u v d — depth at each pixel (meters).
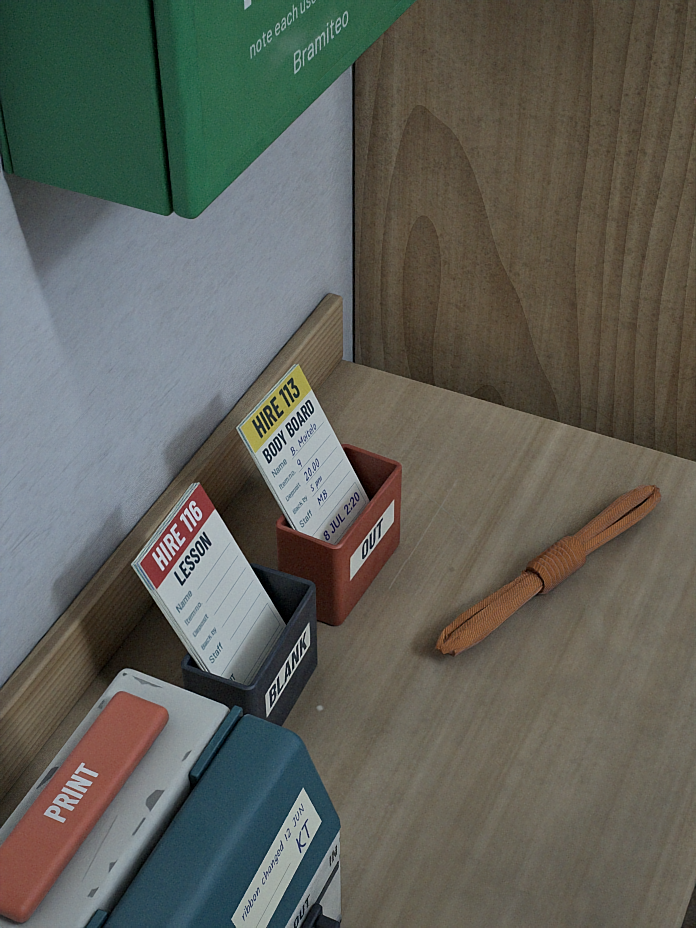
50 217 0.841
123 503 1.032
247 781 0.762
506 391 1.321
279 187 1.118
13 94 0.747
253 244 1.105
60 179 0.770
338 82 1.163
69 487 0.954
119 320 0.950
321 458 1.070
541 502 1.172
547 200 1.175
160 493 1.083
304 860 0.791
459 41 1.120
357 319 1.347
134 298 0.960
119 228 0.916
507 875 0.918
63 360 0.900
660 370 1.231
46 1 0.699
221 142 0.747
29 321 0.853
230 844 0.736
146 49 0.691
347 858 0.928
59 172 0.767
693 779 0.972
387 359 1.361
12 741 0.950
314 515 1.059
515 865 0.923
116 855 0.729
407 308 1.311
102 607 1.013
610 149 1.121
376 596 1.096
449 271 1.264
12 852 0.715
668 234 1.145
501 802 0.959
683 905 0.902
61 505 0.951
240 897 0.741
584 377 1.272
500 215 1.204
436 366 1.340
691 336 1.196
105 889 0.716
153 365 1.013
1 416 0.855
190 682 0.943
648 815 0.951
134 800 0.754
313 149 1.157
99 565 1.026
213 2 0.698
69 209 0.857
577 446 1.223
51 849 0.716
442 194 1.217
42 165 0.770
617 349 1.237
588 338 1.243
